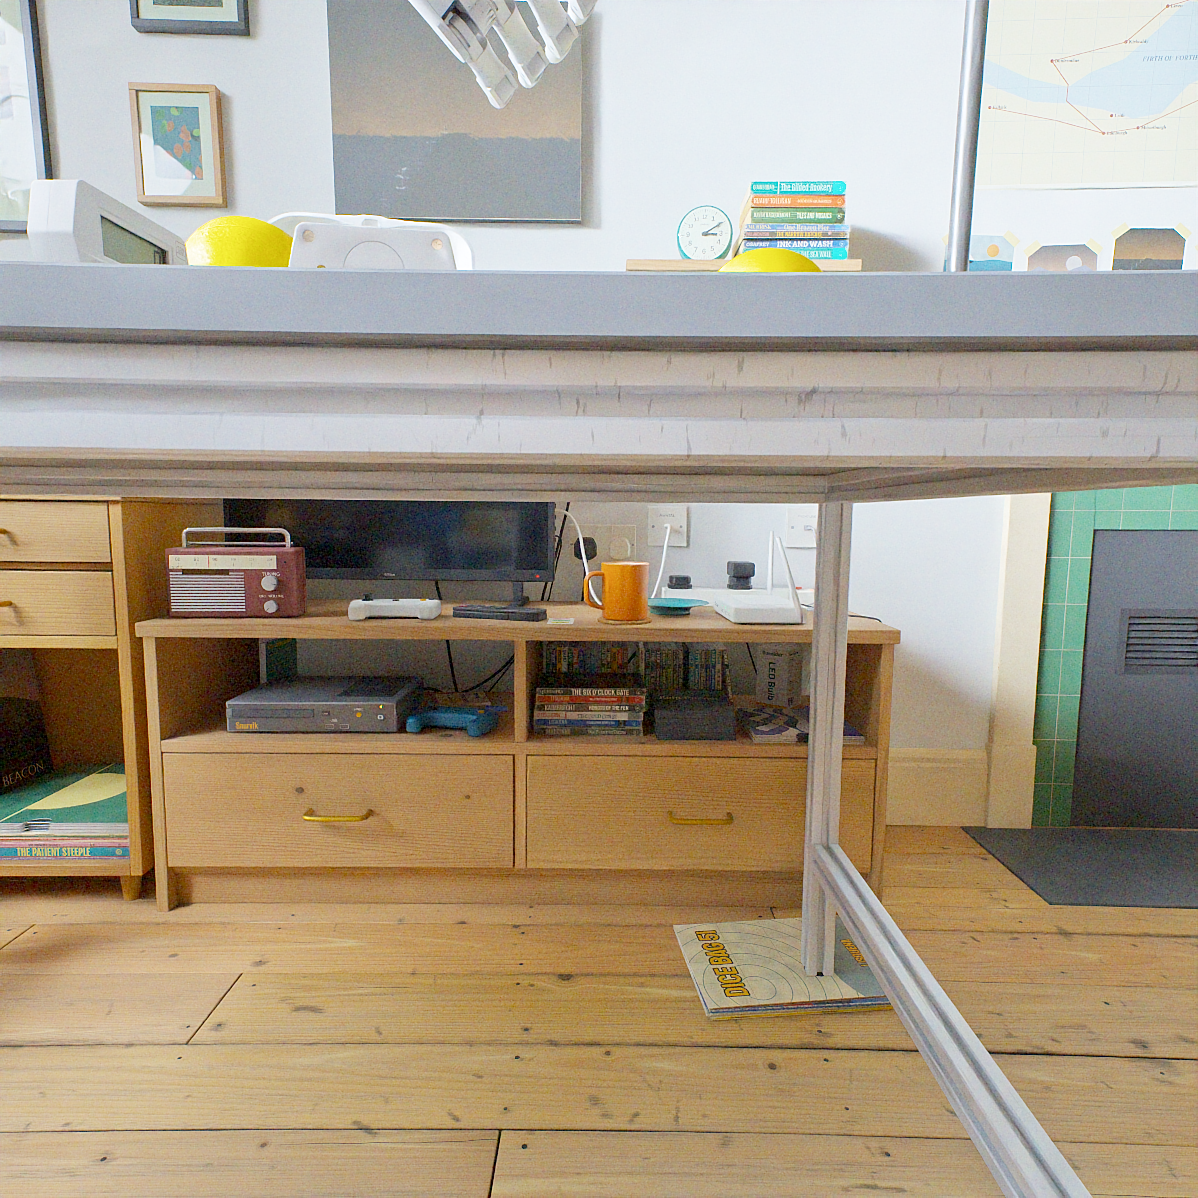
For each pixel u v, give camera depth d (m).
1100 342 0.260
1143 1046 1.020
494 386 0.271
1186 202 1.588
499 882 1.350
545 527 1.483
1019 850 1.594
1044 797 1.718
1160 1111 0.912
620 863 1.313
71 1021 1.049
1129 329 0.257
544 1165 0.819
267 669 1.527
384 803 1.303
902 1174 0.815
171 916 1.314
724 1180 0.804
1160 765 1.714
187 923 1.292
